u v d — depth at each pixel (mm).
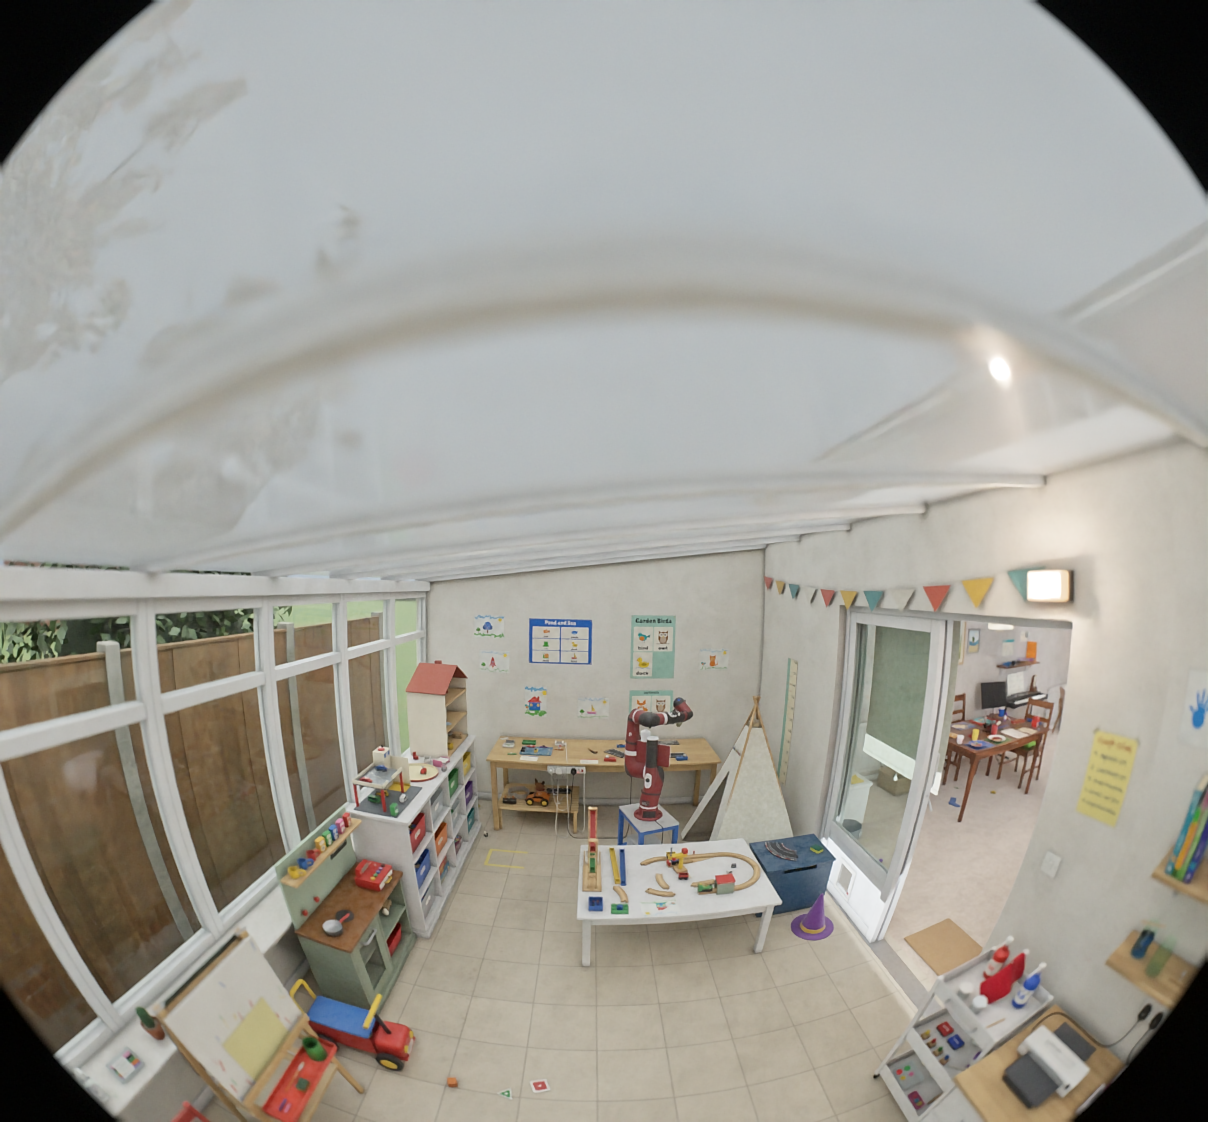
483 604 4338
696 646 4339
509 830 3679
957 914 1769
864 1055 984
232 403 298
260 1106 408
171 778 1094
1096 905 483
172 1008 398
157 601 1144
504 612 4338
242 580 1649
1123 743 627
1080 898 572
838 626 2852
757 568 4356
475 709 4318
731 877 2176
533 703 4321
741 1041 1310
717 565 4355
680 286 262
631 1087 1087
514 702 4321
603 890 2238
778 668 3898
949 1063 550
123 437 263
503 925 2345
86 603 785
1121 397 290
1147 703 557
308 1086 570
